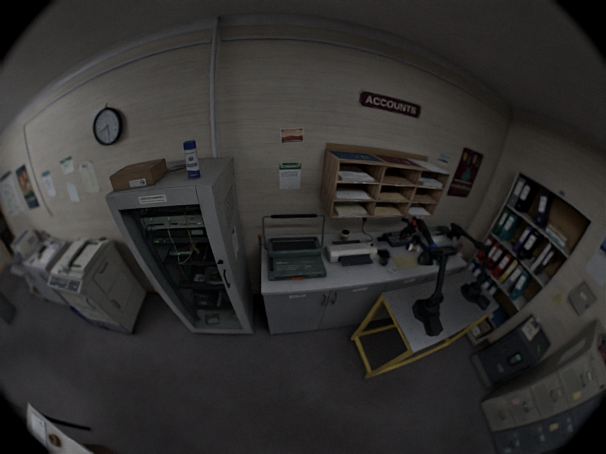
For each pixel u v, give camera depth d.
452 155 1.400
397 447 0.699
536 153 0.957
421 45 0.749
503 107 1.070
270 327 1.534
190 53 0.710
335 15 0.608
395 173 1.394
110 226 1.307
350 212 1.281
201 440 0.700
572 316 0.484
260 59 0.836
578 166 0.496
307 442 0.827
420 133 1.256
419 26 0.517
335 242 1.549
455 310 1.039
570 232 0.664
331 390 1.257
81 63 0.377
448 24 0.386
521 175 1.088
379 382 1.298
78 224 1.190
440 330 0.876
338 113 1.122
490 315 1.345
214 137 1.046
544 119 0.717
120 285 1.349
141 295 1.677
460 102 1.082
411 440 0.730
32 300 0.933
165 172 0.878
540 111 0.683
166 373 1.158
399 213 1.366
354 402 1.148
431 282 1.273
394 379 1.307
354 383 1.309
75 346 0.917
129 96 0.758
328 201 1.272
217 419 0.915
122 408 0.664
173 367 1.232
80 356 0.862
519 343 0.819
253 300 2.048
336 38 0.787
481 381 1.050
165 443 0.553
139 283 1.685
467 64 0.737
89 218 1.195
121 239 1.416
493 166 1.520
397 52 0.848
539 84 0.370
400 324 0.989
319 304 1.380
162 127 0.969
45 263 0.861
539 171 0.972
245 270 1.641
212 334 1.626
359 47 0.822
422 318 1.005
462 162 1.450
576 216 0.591
